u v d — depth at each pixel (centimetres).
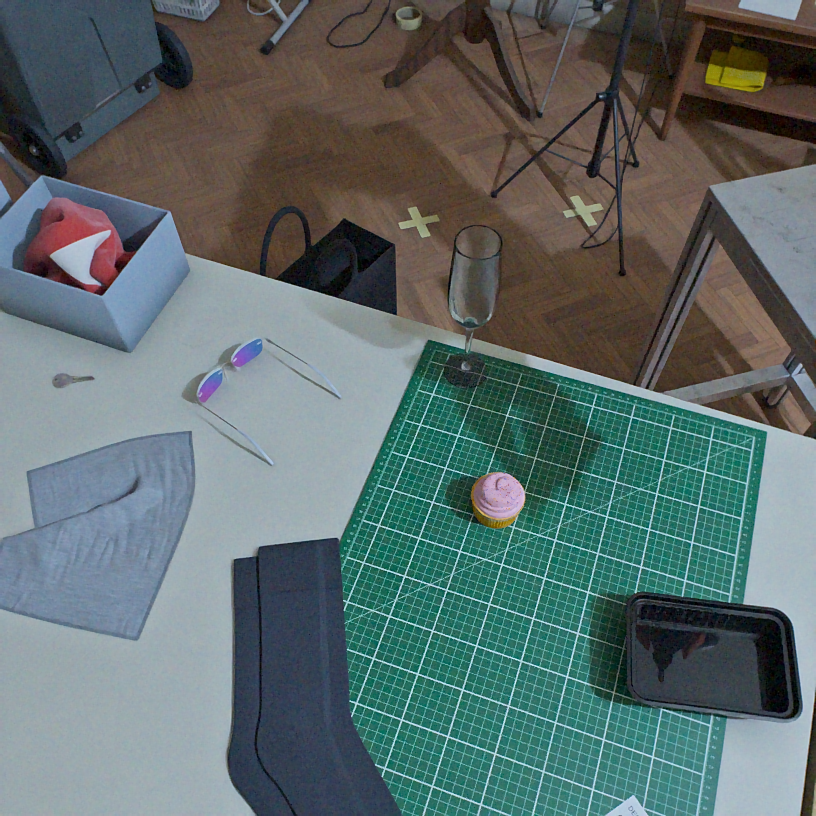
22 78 204.7
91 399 97.3
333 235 172.7
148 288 99.8
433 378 98.0
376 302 176.1
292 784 73.5
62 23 203.3
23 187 229.1
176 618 82.8
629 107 245.3
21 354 101.0
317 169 231.8
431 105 246.6
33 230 104.4
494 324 200.9
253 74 255.8
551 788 73.6
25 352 101.2
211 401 96.9
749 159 232.3
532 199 224.3
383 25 269.2
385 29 268.0
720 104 245.6
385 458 92.1
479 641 80.8
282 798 73.2
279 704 77.2
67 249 94.3
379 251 172.4
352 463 92.2
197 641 81.5
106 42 218.7
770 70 229.4
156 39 233.6
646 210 221.6
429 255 213.5
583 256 212.7
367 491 89.9
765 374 174.7
